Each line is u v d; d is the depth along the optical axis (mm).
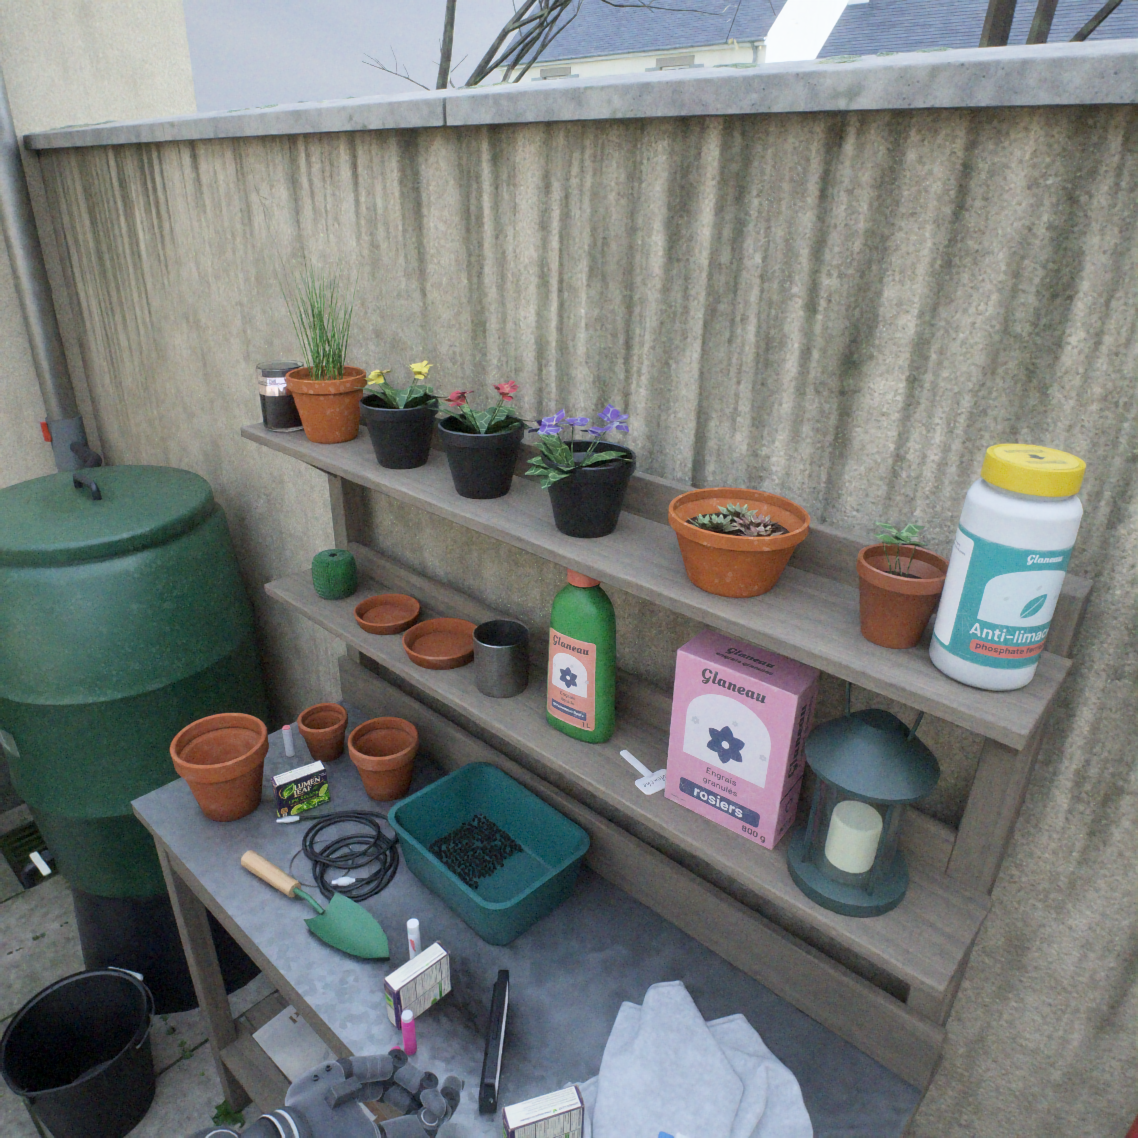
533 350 1136
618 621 1187
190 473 1830
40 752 1617
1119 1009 853
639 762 1032
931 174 736
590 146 971
